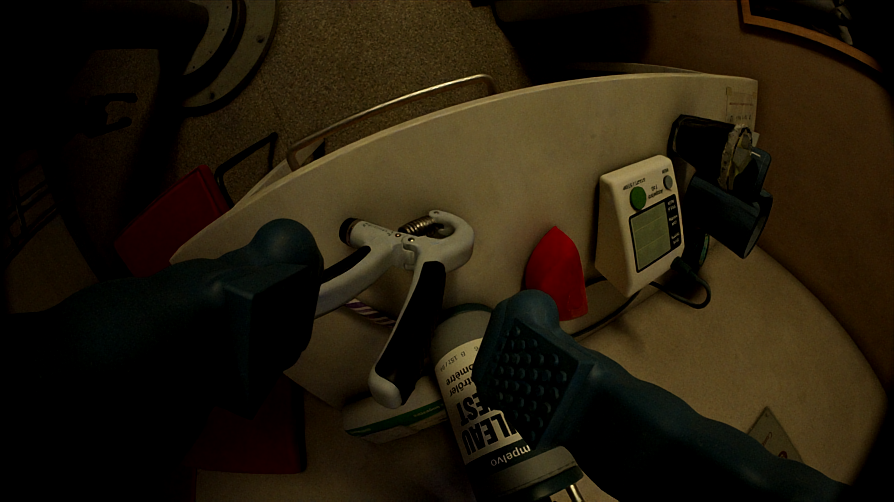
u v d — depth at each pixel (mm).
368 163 187
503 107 192
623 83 202
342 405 359
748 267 407
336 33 604
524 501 129
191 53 358
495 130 201
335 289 137
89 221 417
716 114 258
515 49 787
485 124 196
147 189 571
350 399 354
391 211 214
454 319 278
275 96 649
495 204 240
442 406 321
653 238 253
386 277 249
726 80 225
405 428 327
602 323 437
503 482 144
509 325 73
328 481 335
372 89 750
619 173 241
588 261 329
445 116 184
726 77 223
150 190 581
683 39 392
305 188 181
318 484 329
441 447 371
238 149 690
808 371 160
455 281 277
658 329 414
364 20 606
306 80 660
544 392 53
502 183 230
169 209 327
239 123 645
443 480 323
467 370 228
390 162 192
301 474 345
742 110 271
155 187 589
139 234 309
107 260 558
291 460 317
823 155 152
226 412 372
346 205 200
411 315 120
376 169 192
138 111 402
